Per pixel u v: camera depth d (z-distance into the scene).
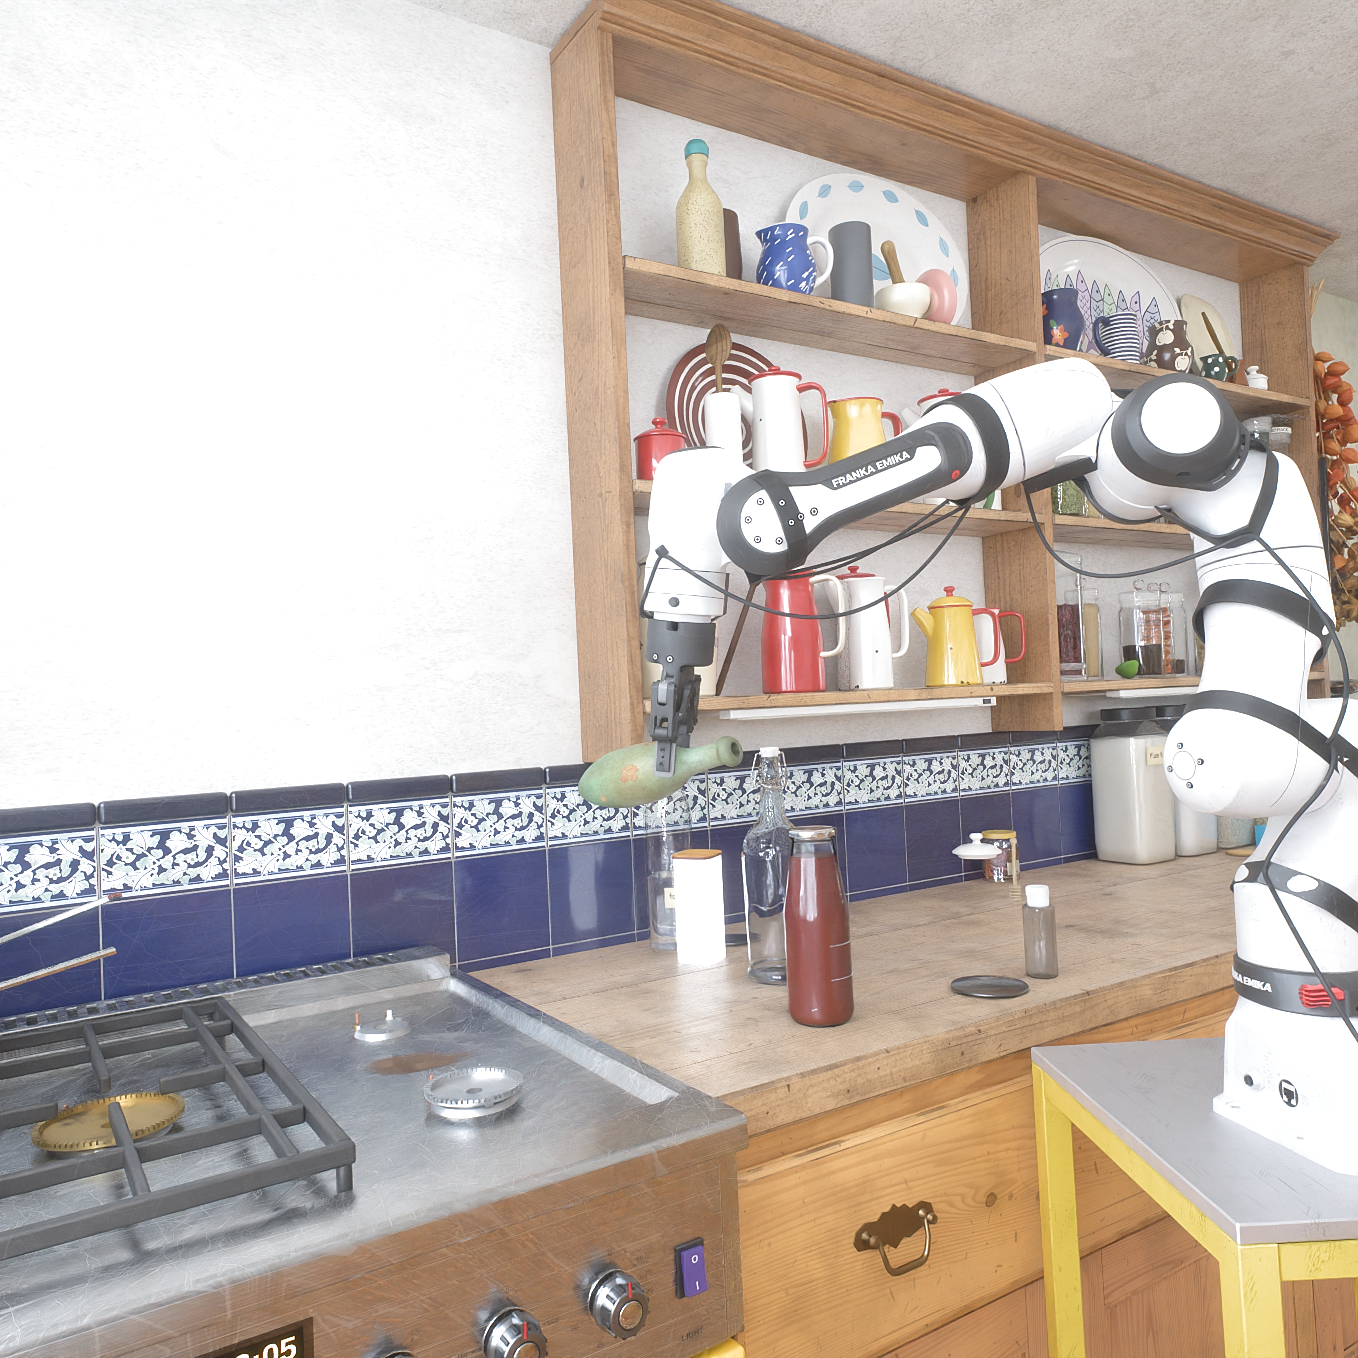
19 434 1.298
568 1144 0.869
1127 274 2.456
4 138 1.303
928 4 1.644
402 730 1.533
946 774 2.105
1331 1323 1.632
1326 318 2.968
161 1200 0.748
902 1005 1.297
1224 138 2.096
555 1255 0.833
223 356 1.425
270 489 1.449
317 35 1.509
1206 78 1.885
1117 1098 1.072
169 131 1.401
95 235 1.350
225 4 1.445
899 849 2.030
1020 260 2.097
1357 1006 0.966
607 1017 1.303
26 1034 1.166
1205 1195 0.865
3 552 1.284
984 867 2.132
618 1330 0.827
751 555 1.042
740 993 1.382
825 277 1.823
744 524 1.033
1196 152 2.145
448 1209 0.774
